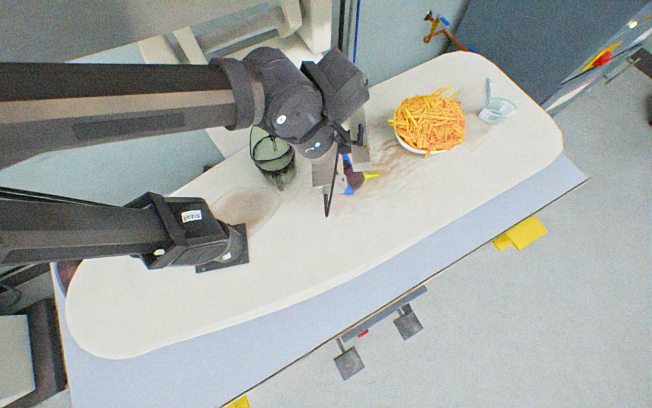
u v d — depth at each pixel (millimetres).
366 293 627
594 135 1687
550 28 961
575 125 1717
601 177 1577
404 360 1235
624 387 1189
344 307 616
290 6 598
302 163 549
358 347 1256
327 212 349
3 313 1325
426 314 1307
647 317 1294
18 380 1097
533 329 1279
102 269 472
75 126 146
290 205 515
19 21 222
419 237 492
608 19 819
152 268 290
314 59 727
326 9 627
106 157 991
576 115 1746
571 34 915
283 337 594
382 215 505
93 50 321
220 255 411
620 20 798
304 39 733
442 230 683
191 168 1283
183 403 550
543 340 1261
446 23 1130
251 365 575
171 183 1303
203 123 199
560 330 1276
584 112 1755
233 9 375
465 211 510
